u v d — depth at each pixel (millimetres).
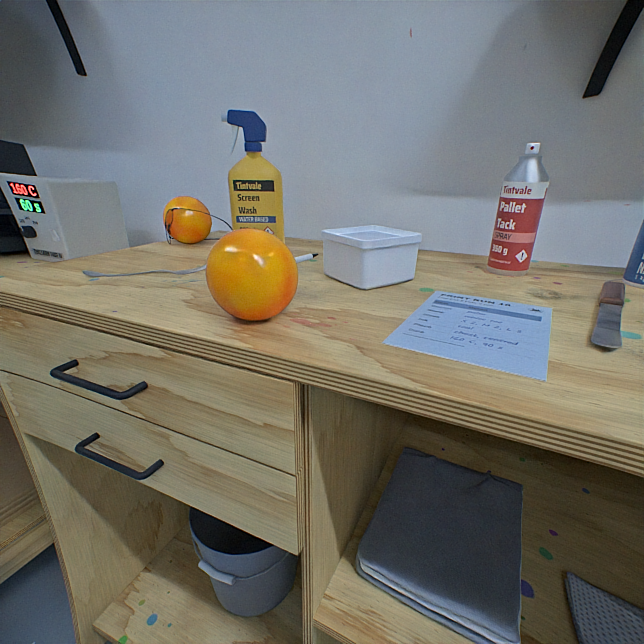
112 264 680
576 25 640
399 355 363
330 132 848
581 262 734
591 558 629
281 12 806
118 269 648
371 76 773
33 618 1037
